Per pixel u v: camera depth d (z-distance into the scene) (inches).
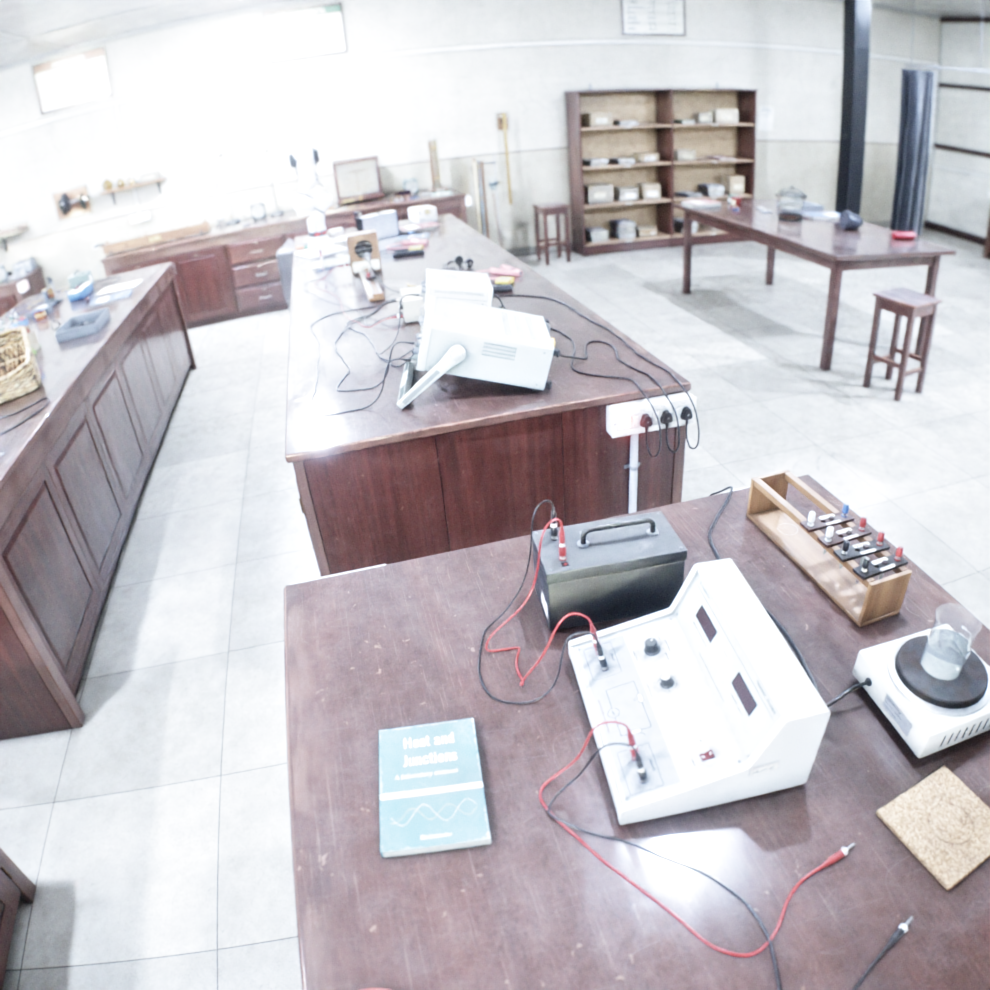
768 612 48.43
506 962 29.84
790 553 53.77
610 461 88.04
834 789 35.73
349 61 247.20
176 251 241.36
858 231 179.31
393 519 84.77
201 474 152.00
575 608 48.37
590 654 44.96
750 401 159.96
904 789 34.86
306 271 159.04
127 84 229.71
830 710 40.54
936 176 324.54
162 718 90.75
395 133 266.31
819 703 33.43
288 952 62.37
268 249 249.56
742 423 150.64
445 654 48.35
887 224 337.89
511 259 148.69
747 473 132.56
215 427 173.61
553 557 47.82
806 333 197.99
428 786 38.45
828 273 256.93
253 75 240.58
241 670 98.20
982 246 304.42
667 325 210.16
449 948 30.65
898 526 113.38
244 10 226.26
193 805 78.30
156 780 81.62
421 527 86.30
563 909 31.95
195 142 248.53
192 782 81.30
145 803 78.56
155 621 109.01
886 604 45.83
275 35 234.92
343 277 148.88
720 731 37.14
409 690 45.70
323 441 78.80
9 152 228.76
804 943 28.62
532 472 86.11
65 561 97.88
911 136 254.39
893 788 35.06
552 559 47.64
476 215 291.81
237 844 73.56
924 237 319.30
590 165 278.92
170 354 187.07
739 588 41.73
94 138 236.52
